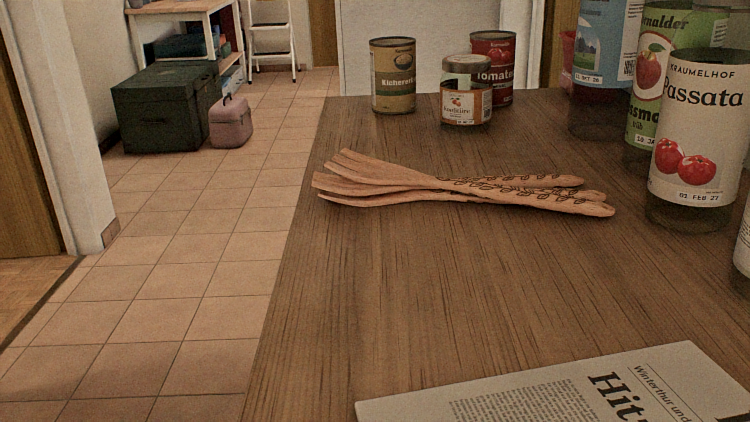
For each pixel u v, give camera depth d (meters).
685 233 0.558
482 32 0.977
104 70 3.673
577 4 1.926
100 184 2.500
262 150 3.549
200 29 4.710
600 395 0.365
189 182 3.134
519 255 0.533
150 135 3.514
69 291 2.206
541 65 2.121
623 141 0.793
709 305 0.454
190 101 3.471
